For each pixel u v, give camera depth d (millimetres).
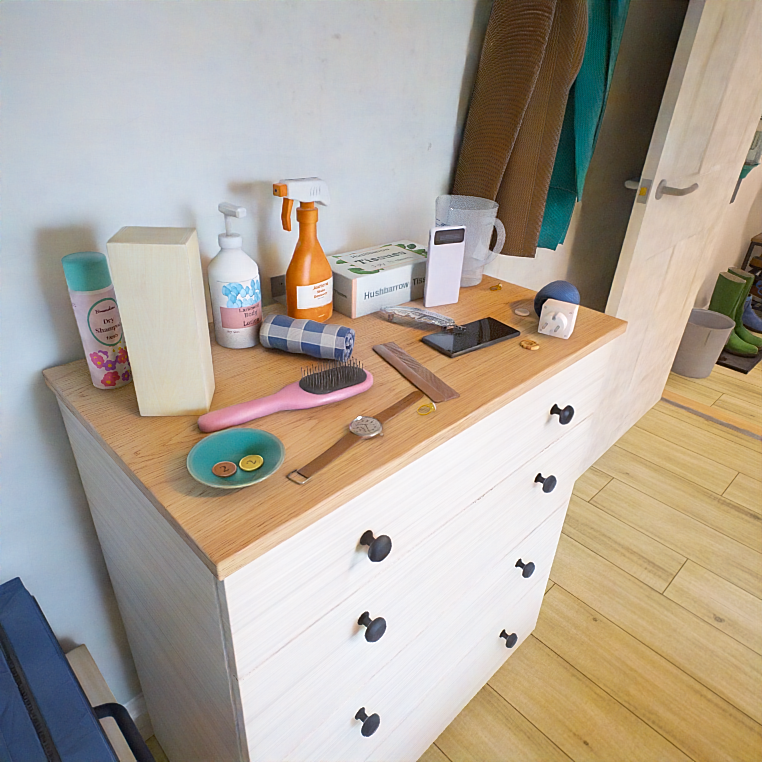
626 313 1685
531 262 1601
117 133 725
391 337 882
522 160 1147
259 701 634
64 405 758
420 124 1090
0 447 775
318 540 593
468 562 918
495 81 1076
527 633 1365
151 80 729
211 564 490
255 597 555
